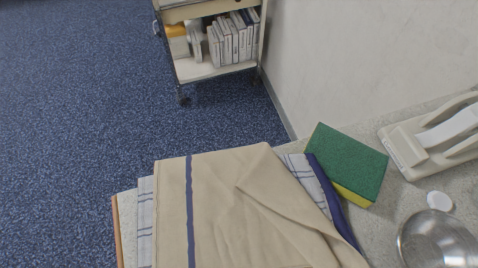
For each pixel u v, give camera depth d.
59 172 1.314
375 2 0.631
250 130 1.438
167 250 0.309
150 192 0.349
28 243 1.148
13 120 1.467
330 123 0.993
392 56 0.626
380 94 0.699
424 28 0.528
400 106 0.643
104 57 1.709
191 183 0.350
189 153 1.369
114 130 1.436
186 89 1.577
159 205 0.337
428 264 0.314
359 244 0.327
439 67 0.519
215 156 0.369
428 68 0.543
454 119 0.353
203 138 1.413
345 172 0.340
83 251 1.133
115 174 1.310
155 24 1.869
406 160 0.359
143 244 0.321
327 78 0.931
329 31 0.844
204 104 1.523
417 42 0.552
